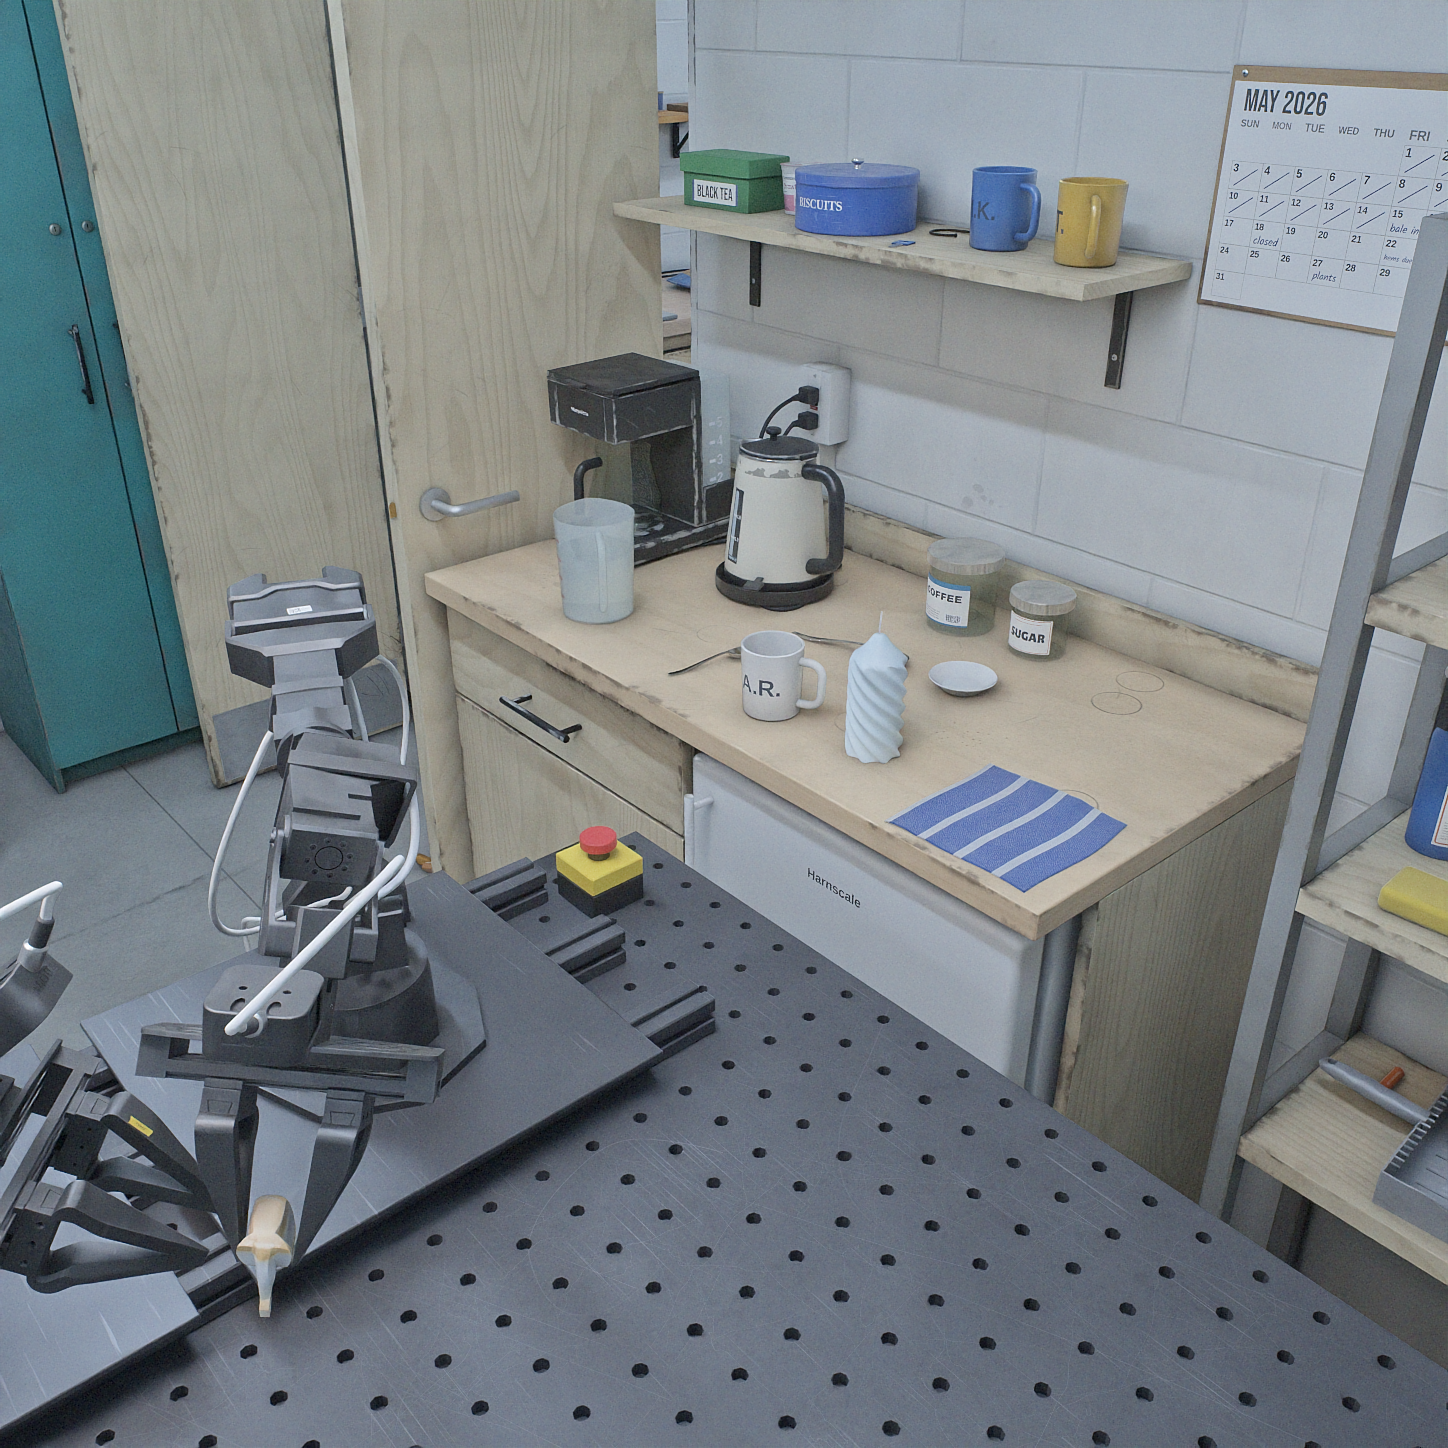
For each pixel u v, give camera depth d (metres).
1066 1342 1.017
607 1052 1.226
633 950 1.431
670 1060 1.284
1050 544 1.969
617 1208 1.128
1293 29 1.500
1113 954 1.521
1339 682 1.373
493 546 2.263
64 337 2.944
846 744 1.657
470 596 2.087
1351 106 1.475
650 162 2.196
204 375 2.950
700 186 2.067
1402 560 1.401
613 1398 0.977
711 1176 1.159
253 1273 1.015
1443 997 1.723
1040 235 1.822
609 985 1.381
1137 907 1.518
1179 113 1.627
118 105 2.657
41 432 2.982
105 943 2.802
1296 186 1.546
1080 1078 1.583
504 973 1.324
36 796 3.311
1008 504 2.004
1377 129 1.463
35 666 3.153
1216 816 1.570
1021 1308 1.043
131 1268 0.674
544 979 1.316
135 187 2.729
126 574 3.215
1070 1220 1.118
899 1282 1.064
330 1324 1.030
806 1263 1.080
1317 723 1.405
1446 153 1.420
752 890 1.780
